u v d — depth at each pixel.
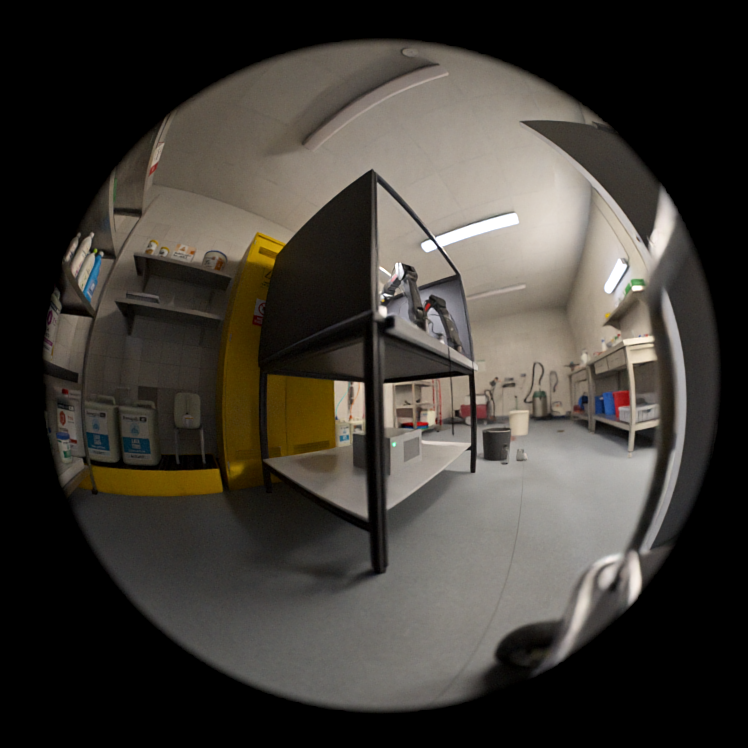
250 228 1.478
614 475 0.579
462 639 0.148
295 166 1.045
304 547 0.562
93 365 0.369
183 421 0.822
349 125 0.710
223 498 0.797
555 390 3.560
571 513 0.503
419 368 1.361
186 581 0.170
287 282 0.956
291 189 1.304
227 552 0.404
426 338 0.709
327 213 0.808
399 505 0.957
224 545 0.435
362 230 0.601
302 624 0.204
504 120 0.441
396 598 0.335
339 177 1.265
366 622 0.242
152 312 0.778
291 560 0.471
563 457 1.189
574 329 3.124
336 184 1.346
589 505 0.483
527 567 0.334
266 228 1.629
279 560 0.456
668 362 0.058
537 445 1.727
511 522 0.623
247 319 1.135
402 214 1.790
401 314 1.952
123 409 0.486
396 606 0.302
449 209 1.661
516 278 2.810
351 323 0.585
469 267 2.715
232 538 0.496
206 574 0.250
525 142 0.581
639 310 0.779
